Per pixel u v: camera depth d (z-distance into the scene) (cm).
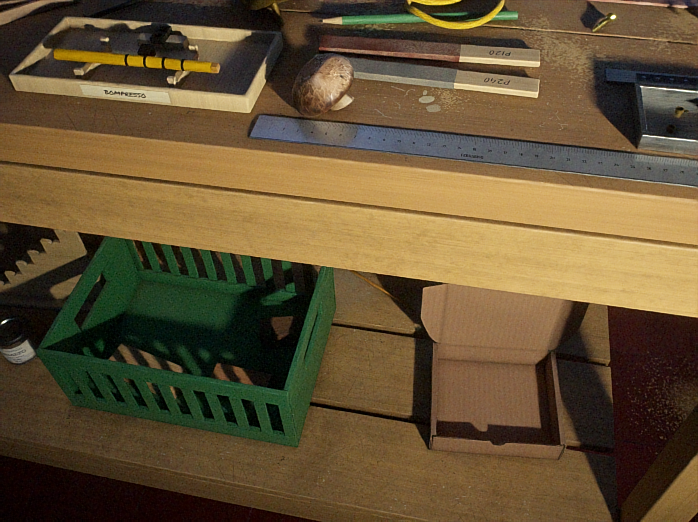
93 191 51.3
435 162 43.1
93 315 102.5
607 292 47.8
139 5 58.4
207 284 113.7
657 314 139.2
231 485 93.5
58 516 115.0
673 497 73.1
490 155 43.2
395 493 90.8
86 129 46.7
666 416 123.7
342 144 44.4
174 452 95.8
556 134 44.6
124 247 109.3
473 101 47.3
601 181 41.4
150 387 100.8
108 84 47.9
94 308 102.9
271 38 52.1
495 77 48.3
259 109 47.5
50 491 118.1
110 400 96.9
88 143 47.2
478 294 91.5
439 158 43.2
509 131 44.9
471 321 96.3
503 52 50.4
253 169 45.7
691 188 40.7
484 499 89.8
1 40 55.3
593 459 93.0
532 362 102.7
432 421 93.0
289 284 109.5
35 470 120.8
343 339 107.9
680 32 52.5
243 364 104.9
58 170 50.5
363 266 51.3
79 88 48.7
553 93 47.6
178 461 94.9
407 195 44.6
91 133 46.4
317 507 93.0
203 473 93.6
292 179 45.7
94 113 47.9
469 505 89.3
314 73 44.4
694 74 48.7
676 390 127.2
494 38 52.8
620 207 41.5
